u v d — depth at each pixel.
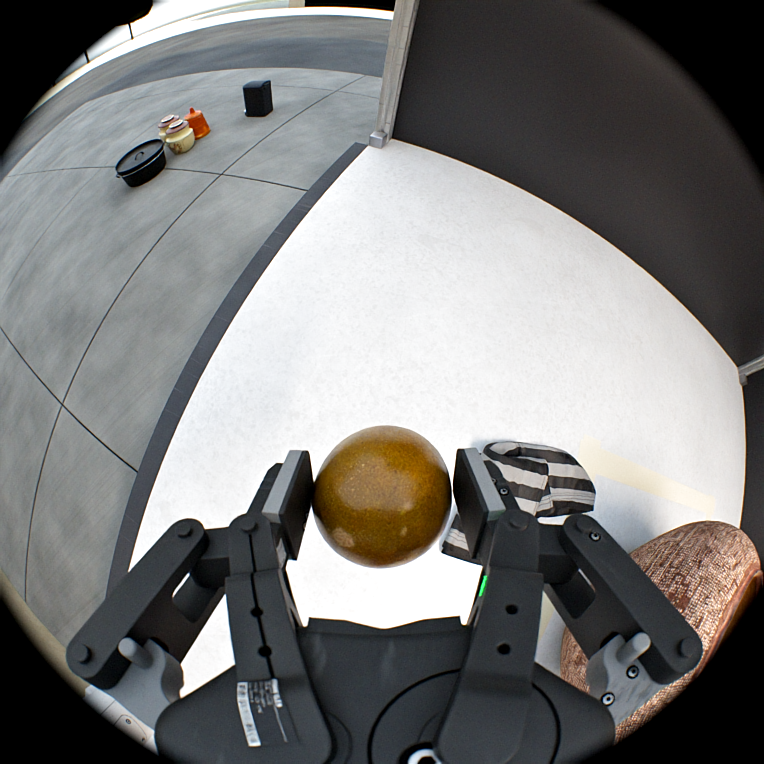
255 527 0.071
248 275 0.383
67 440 0.864
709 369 0.467
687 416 0.408
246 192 1.358
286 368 0.347
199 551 0.064
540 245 0.467
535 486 0.305
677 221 0.362
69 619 0.570
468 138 0.464
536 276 0.440
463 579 0.294
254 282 0.380
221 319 0.359
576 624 0.052
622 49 0.154
